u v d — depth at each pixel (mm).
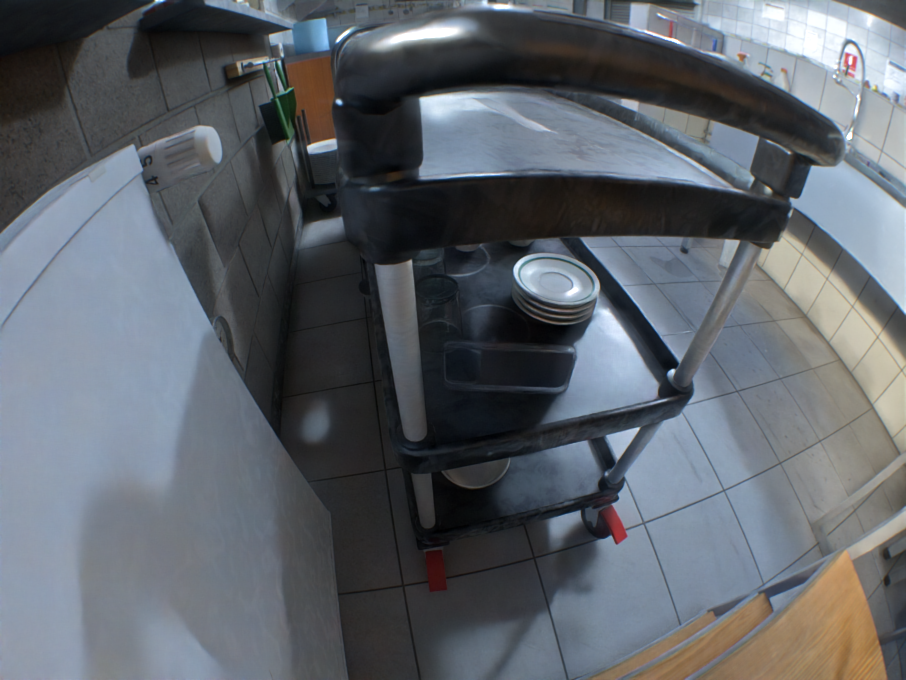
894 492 690
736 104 114
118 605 149
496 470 750
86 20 161
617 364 537
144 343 232
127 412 203
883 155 534
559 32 98
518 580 788
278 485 484
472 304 633
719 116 126
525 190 209
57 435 136
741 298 1384
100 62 267
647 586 739
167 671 165
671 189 213
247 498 376
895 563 536
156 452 230
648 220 233
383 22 592
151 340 242
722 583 704
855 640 212
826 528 711
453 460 449
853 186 561
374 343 1270
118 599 150
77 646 106
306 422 1088
